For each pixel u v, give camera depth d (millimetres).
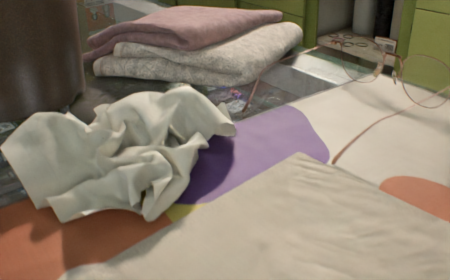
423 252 254
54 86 414
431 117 398
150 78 483
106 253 261
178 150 296
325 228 273
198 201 301
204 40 463
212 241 266
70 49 421
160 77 477
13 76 388
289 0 2131
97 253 261
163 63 475
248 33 520
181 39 463
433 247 258
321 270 244
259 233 271
